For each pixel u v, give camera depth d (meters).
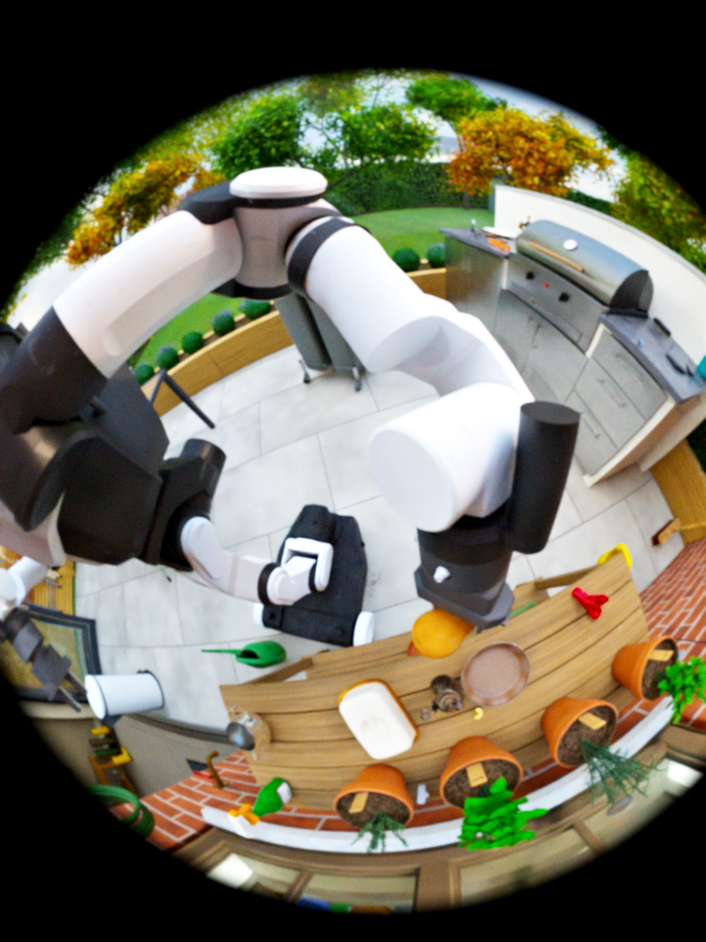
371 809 0.231
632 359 0.678
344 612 1.081
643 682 0.247
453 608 0.255
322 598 1.118
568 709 0.293
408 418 0.125
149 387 1.222
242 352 2.102
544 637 0.436
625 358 0.714
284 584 0.713
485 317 1.651
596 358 0.886
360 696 0.392
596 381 0.954
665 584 0.816
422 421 0.120
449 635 0.263
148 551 0.307
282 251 0.142
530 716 0.363
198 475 0.427
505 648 0.437
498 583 0.219
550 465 0.115
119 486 0.224
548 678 0.394
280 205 0.095
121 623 1.288
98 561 0.200
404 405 1.721
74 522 0.147
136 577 1.454
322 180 0.094
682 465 0.950
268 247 0.132
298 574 0.905
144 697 0.863
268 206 0.093
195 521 0.408
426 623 0.280
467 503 0.124
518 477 0.135
